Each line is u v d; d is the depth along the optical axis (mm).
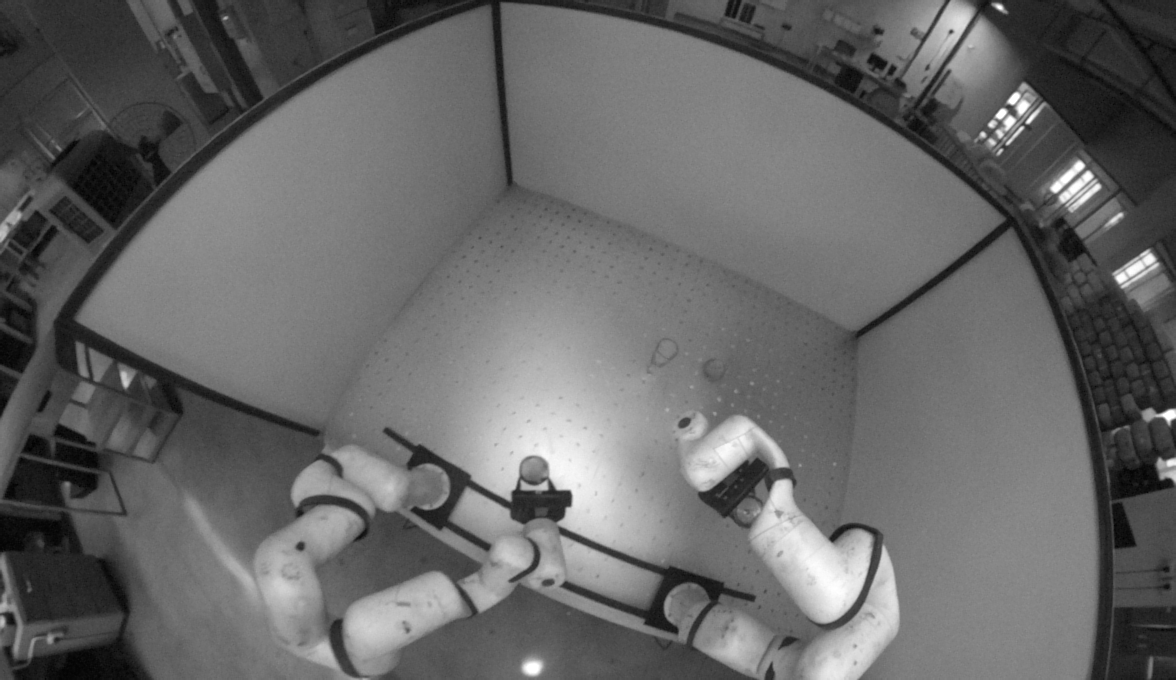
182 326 375
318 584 279
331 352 810
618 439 926
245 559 1111
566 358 1031
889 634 221
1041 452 297
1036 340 379
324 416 852
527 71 906
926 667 288
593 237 1271
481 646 1141
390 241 881
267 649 892
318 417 827
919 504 563
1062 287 1770
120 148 966
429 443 872
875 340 1036
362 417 881
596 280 1177
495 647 1147
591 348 1054
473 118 957
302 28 2478
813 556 286
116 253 222
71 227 978
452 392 950
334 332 797
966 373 573
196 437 1361
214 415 1456
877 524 667
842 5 4416
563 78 888
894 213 727
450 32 668
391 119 671
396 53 572
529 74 914
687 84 760
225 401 492
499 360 1010
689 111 824
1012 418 395
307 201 565
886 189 692
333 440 835
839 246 922
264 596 220
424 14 3495
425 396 935
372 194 737
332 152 568
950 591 353
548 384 988
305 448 1485
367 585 1206
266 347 588
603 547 764
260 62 2355
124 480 1056
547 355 1044
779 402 1008
